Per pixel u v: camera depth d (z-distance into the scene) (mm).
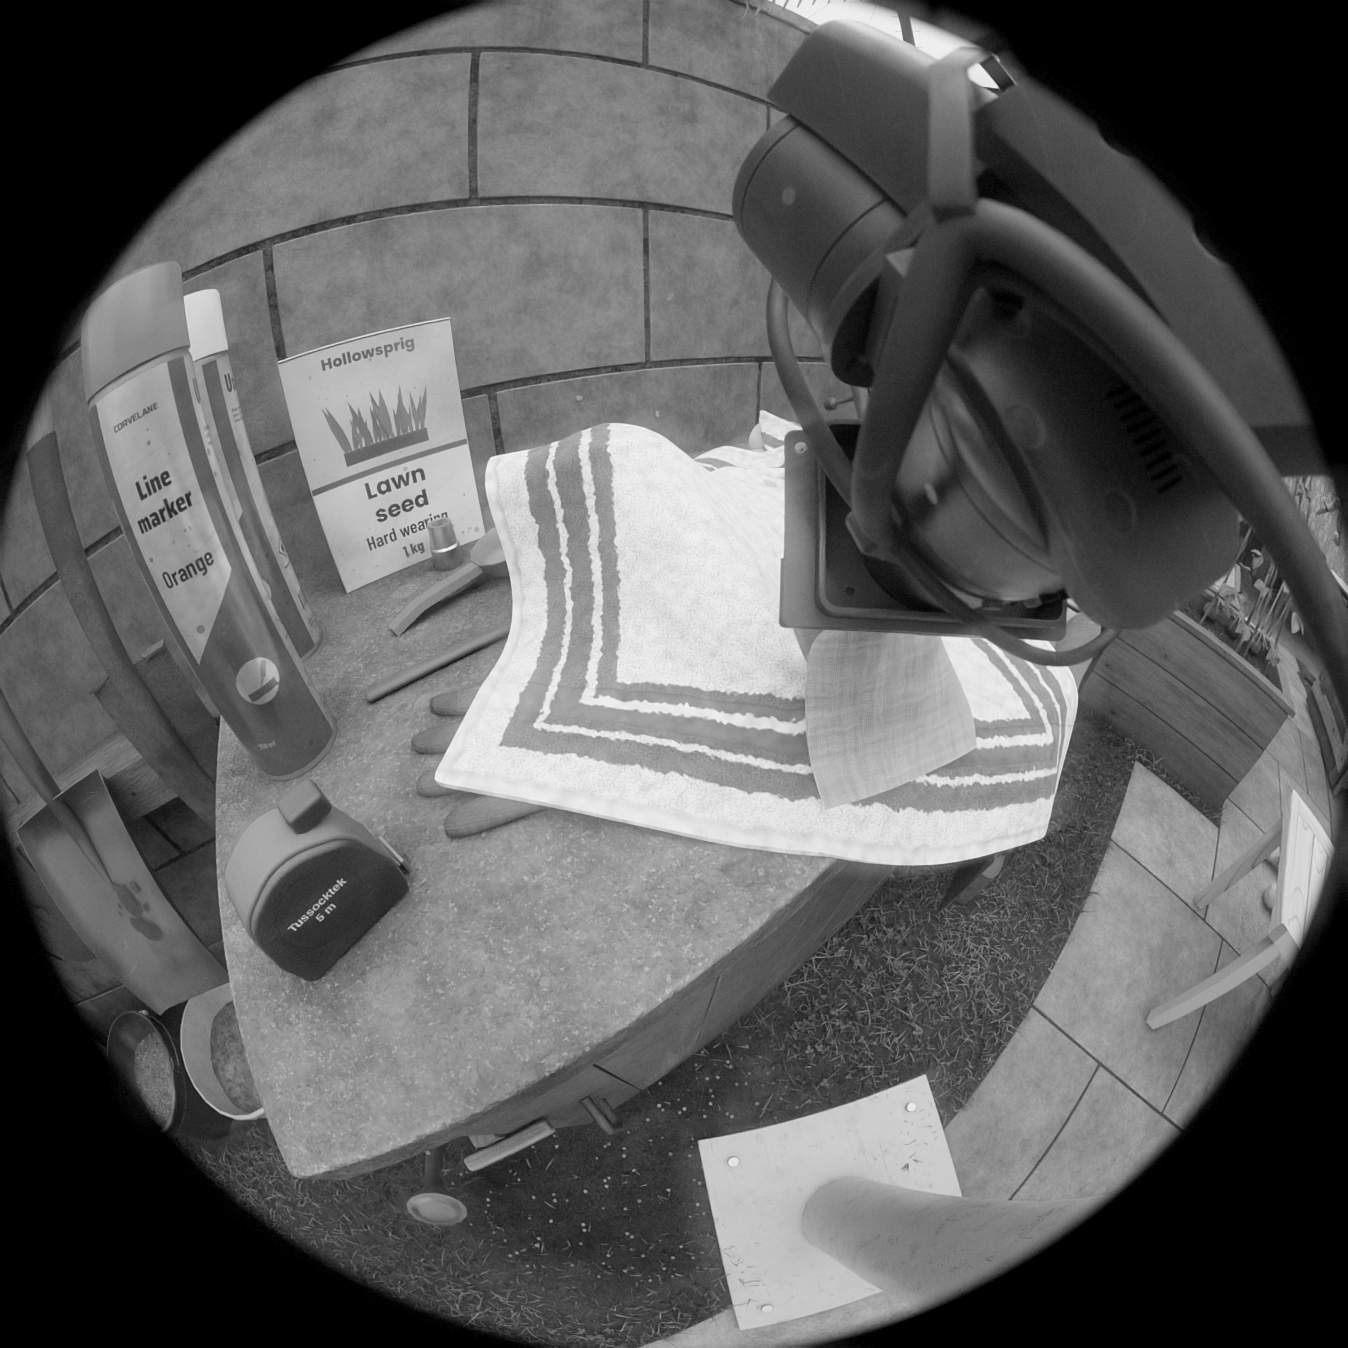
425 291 384
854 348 85
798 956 616
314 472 340
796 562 161
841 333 78
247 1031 132
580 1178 521
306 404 305
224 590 180
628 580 303
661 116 372
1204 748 943
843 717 242
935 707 255
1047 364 51
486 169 329
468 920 196
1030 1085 558
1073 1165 378
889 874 861
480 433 518
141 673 287
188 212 154
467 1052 150
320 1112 114
